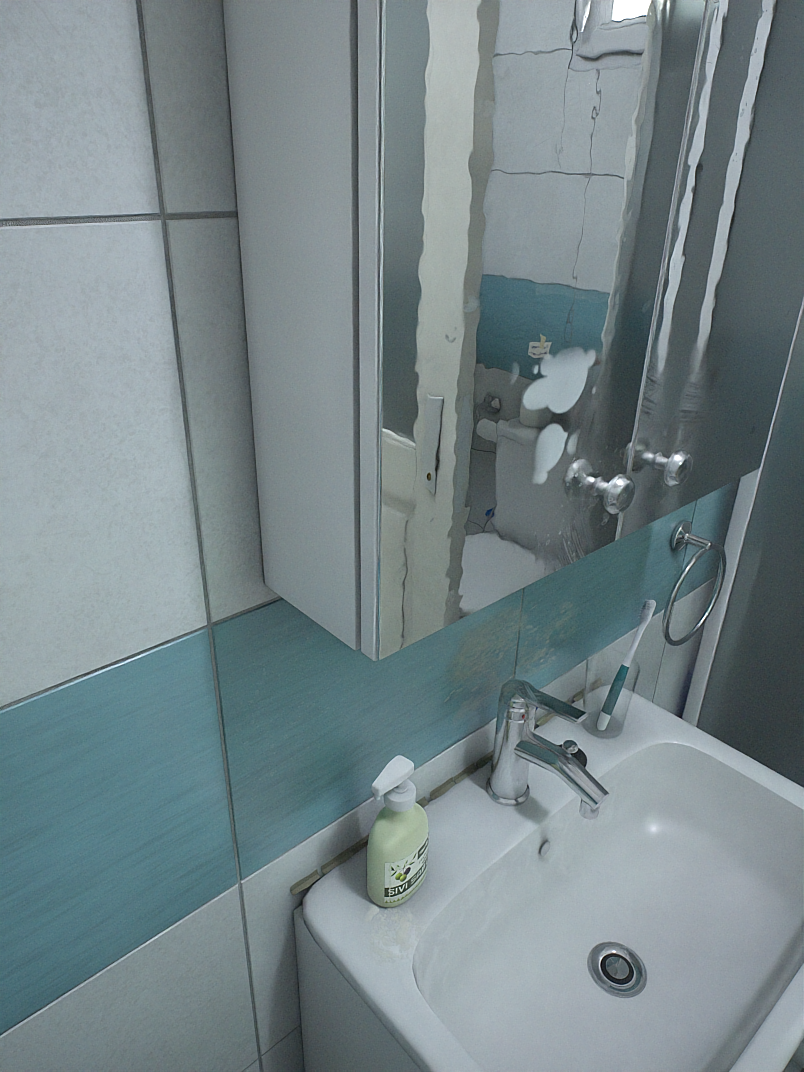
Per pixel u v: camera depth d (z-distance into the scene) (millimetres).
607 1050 784
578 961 871
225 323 511
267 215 462
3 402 435
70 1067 664
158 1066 747
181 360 500
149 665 569
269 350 504
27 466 457
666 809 1032
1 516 457
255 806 706
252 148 453
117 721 567
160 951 689
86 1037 664
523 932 893
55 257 426
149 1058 733
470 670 871
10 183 399
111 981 661
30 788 537
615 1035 798
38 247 418
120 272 453
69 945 613
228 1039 810
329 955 743
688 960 874
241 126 455
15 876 555
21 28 378
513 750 866
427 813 888
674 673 1318
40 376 443
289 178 435
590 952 880
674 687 1343
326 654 697
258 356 517
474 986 834
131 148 432
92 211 430
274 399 518
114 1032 686
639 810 1030
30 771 532
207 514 555
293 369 489
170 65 431
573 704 1070
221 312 506
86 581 509
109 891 622
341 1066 829
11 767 521
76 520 489
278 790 719
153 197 450
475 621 842
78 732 548
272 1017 852
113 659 545
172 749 613
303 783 741
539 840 890
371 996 696
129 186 439
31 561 479
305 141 415
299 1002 879
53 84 396
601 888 956
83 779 565
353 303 425
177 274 477
